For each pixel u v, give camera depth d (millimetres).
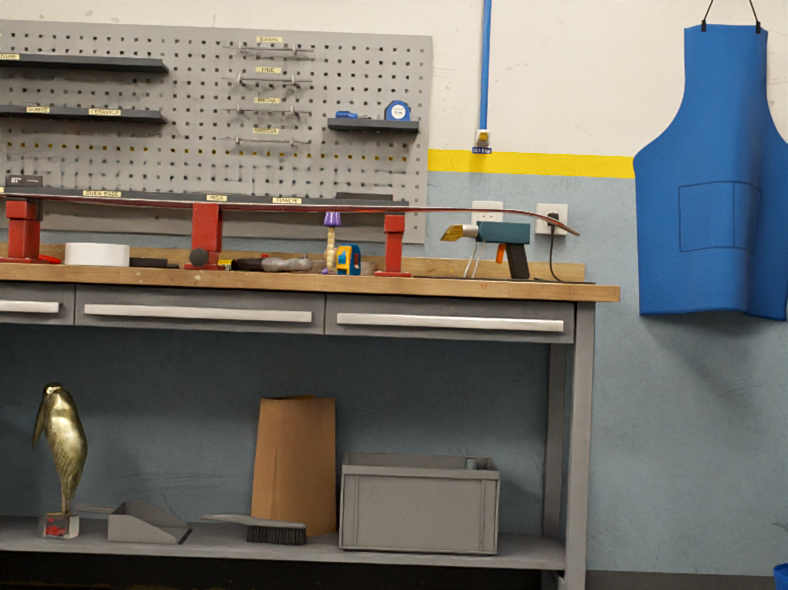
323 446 4012
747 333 4161
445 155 4151
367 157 4134
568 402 4160
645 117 4154
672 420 4162
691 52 4098
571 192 4154
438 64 4149
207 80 4129
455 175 4152
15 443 4150
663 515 4164
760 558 4167
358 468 3747
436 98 4149
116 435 4152
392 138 4134
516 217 4154
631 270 4158
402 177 4135
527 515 4162
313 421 3983
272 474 3931
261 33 4129
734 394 4163
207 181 4131
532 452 4160
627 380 4160
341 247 3684
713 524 4166
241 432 4154
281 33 4129
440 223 4153
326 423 4023
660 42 4152
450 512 3755
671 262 4097
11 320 3548
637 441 4162
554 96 4152
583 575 3563
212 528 4029
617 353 4159
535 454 4160
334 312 3553
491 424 4159
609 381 4160
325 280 3502
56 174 4128
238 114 4130
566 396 4159
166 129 4129
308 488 3961
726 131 4022
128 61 3994
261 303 3552
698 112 4076
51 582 4154
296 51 4130
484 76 4110
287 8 4144
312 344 4153
